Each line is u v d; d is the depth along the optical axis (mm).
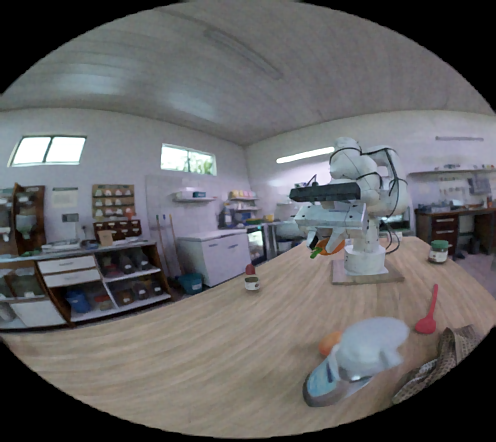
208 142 2840
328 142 2459
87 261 888
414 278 227
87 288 1119
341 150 330
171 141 2216
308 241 261
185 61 739
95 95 822
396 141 1620
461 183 899
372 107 1511
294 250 783
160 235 1877
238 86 1397
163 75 922
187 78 1089
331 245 226
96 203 1380
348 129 2134
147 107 1551
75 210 1205
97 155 1363
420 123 1116
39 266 525
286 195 3103
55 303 525
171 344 156
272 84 1350
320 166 2668
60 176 1022
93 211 1366
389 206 283
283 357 123
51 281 572
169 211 2173
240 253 2249
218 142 3054
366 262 330
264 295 344
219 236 1983
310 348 133
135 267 1471
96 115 1167
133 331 174
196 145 2613
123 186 1664
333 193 220
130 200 1738
